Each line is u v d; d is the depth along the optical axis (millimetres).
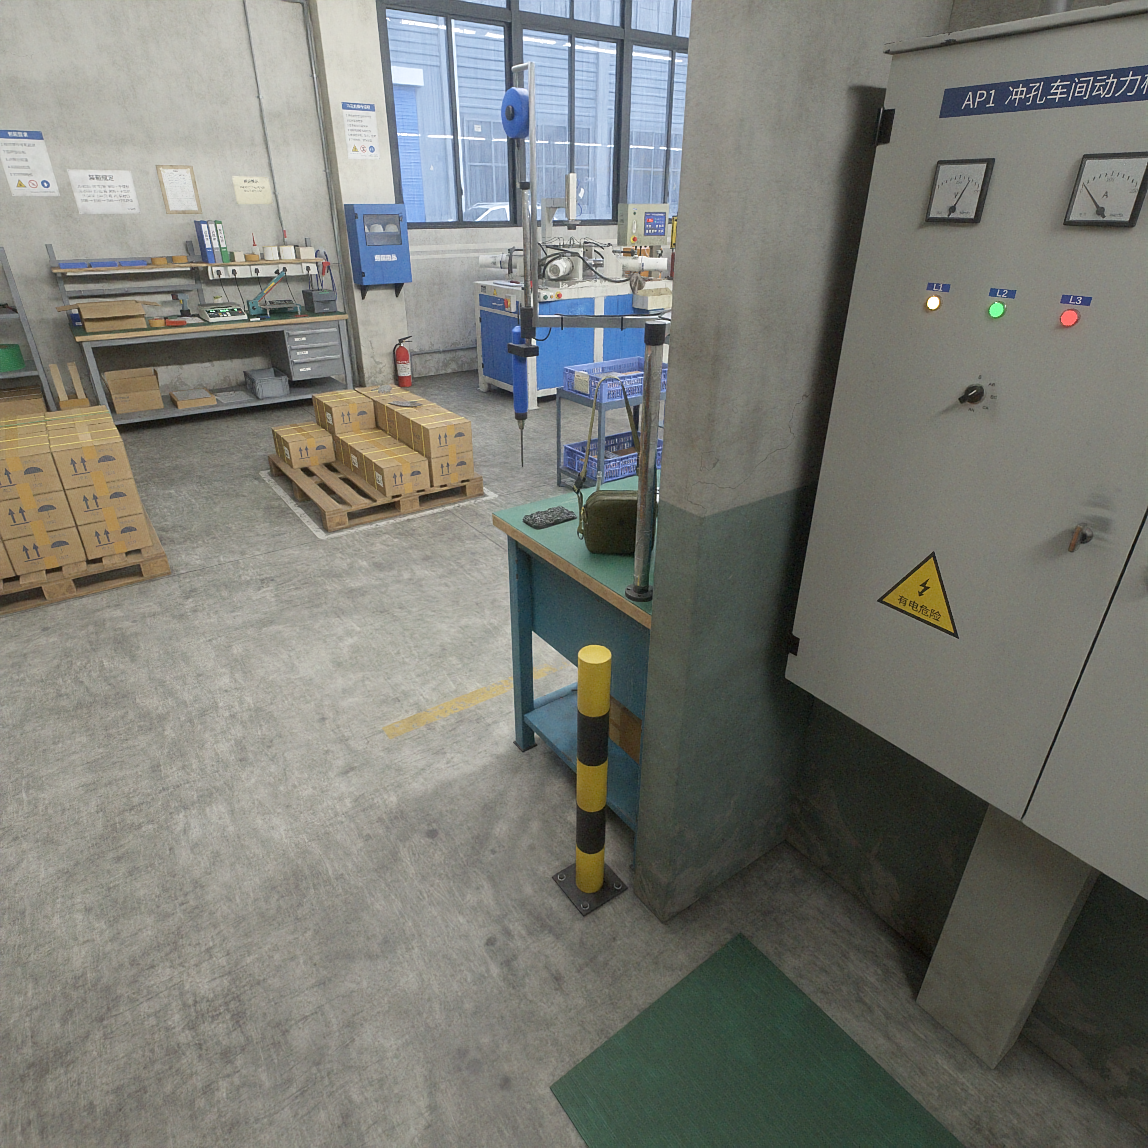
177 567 3626
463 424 4246
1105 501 969
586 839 1824
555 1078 1518
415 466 4165
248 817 2159
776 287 1200
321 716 2582
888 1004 1660
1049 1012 1530
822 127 1124
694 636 1442
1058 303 953
